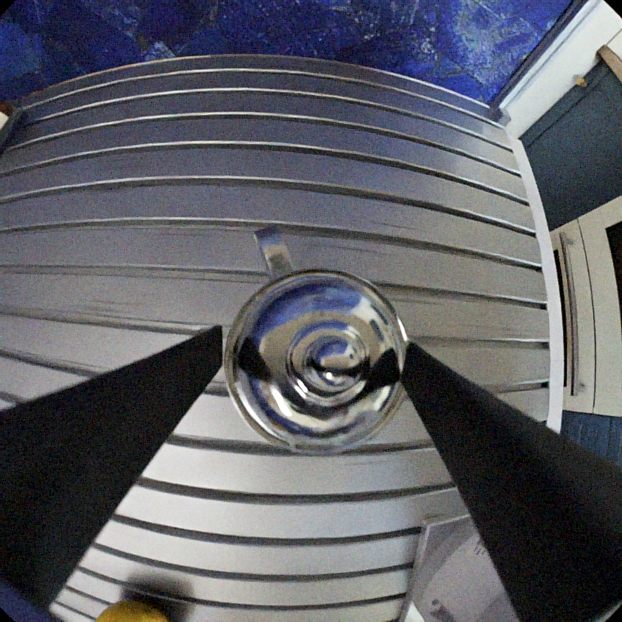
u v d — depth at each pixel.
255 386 0.107
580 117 0.512
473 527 0.168
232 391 0.117
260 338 0.109
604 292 0.493
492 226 0.241
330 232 0.228
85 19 0.145
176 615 0.145
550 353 0.227
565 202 0.654
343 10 0.188
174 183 0.221
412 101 0.260
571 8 0.096
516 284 0.233
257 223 0.217
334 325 0.108
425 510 0.189
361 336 0.110
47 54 0.166
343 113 0.243
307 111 0.239
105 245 0.196
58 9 0.115
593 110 0.452
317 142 0.232
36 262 0.185
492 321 0.223
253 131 0.228
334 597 0.167
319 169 0.227
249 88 0.238
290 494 0.183
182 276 0.211
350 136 0.238
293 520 0.178
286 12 0.193
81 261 0.191
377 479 0.190
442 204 0.237
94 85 0.223
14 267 0.191
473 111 0.274
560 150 0.636
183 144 0.221
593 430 0.492
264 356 0.107
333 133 0.237
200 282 0.200
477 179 0.250
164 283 0.197
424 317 0.215
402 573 0.176
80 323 0.184
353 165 0.232
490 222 0.252
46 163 0.205
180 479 0.174
